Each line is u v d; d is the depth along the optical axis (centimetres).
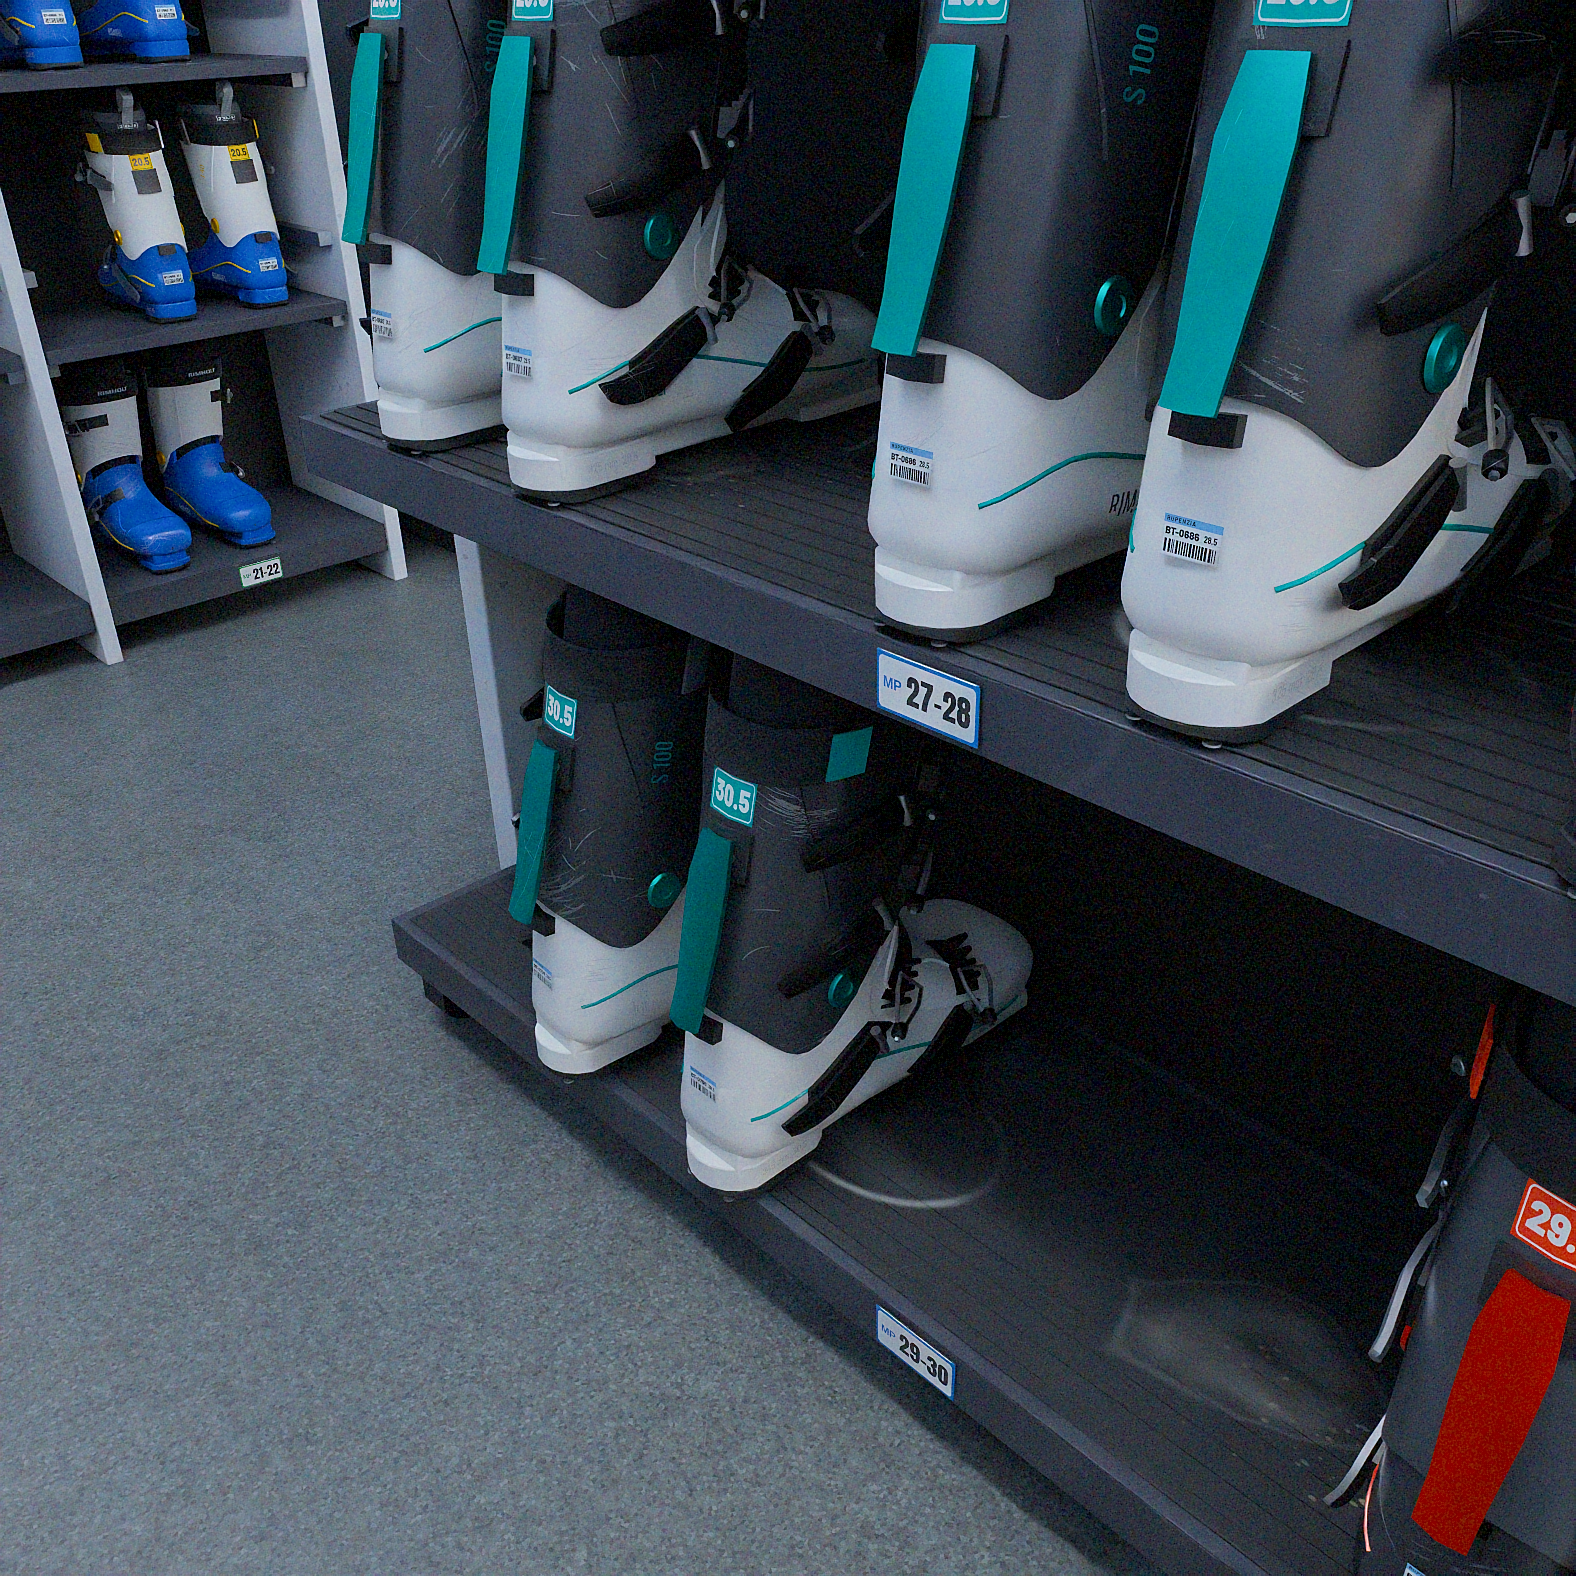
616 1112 120.5
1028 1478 101.7
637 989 116.5
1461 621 67.4
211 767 196.8
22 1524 100.6
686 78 88.6
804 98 112.8
